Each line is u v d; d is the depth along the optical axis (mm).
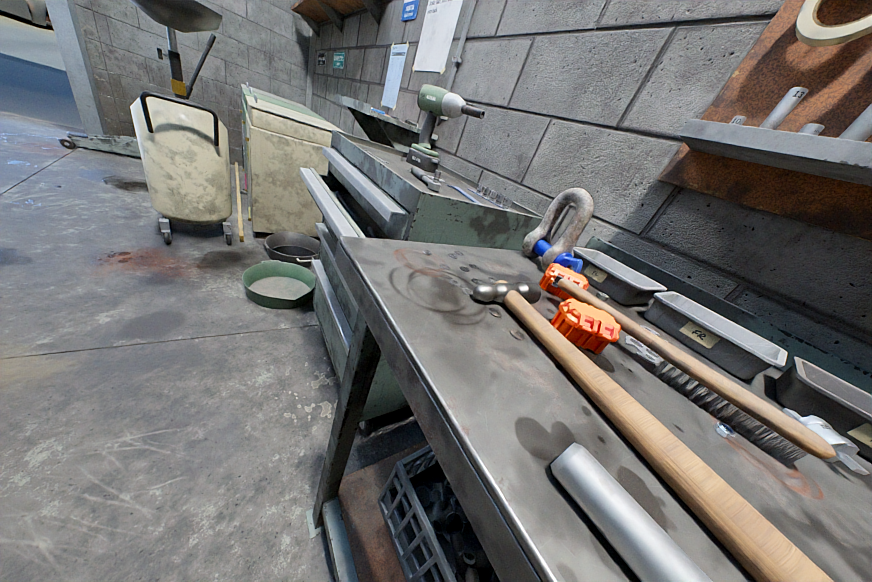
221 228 1939
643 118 617
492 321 286
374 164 668
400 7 1457
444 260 386
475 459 153
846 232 407
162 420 869
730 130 432
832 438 260
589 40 702
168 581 618
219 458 835
